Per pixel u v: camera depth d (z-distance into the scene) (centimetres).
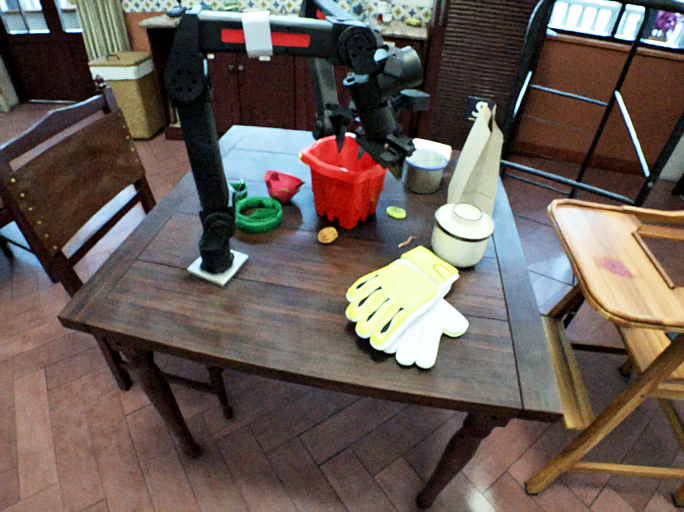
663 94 247.3
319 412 132.3
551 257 201.3
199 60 49.1
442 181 107.3
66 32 327.6
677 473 97.1
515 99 112.6
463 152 94.6
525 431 126.7
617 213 95.6
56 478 108.3
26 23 329.0
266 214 88.3
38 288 170.9
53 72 357.0
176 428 102.2
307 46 52.5
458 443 77.4
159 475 112.1
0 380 132.6
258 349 62.9
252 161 112.6
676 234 92.0
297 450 121.4
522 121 284.3
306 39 51.9
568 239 83.7
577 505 107.1
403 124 256.8
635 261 80.2
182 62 48.8
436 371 60.5
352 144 90.9
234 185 97.0
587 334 160.4
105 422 124.0
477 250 75.3
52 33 330.2
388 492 111.6
